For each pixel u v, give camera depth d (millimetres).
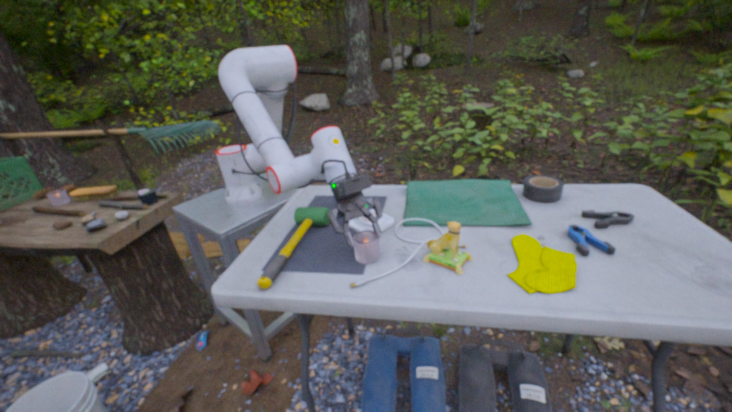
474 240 828
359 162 3663
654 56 6918
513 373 1185
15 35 7913
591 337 1363
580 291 640
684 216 853
